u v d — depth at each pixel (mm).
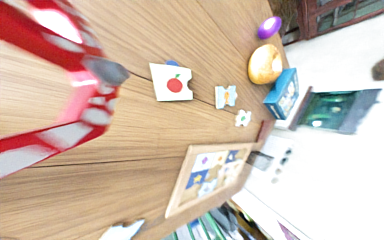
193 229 1270
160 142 180
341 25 1038
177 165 221
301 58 1285
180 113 185
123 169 158
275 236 1729
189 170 232
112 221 175
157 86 143
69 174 123
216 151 271
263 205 1150
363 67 903
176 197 235
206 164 264
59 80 98
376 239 670
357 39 975
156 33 128
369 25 944
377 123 780
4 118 87
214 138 268
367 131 802
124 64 120
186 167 223
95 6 96
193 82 180
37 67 89
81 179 132
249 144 385
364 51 923
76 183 130
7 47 79
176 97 164
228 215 1052
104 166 142
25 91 89
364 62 906
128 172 164
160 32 131
